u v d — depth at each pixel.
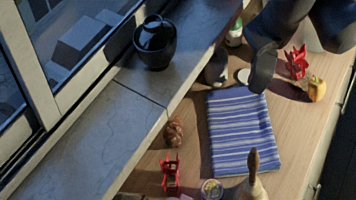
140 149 0.749
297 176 0.840
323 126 0.918
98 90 0.843
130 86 0.853
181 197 0.747
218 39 0.939
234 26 1.079
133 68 0.891
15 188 0.709
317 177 1.398
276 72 1.050
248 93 0.988
